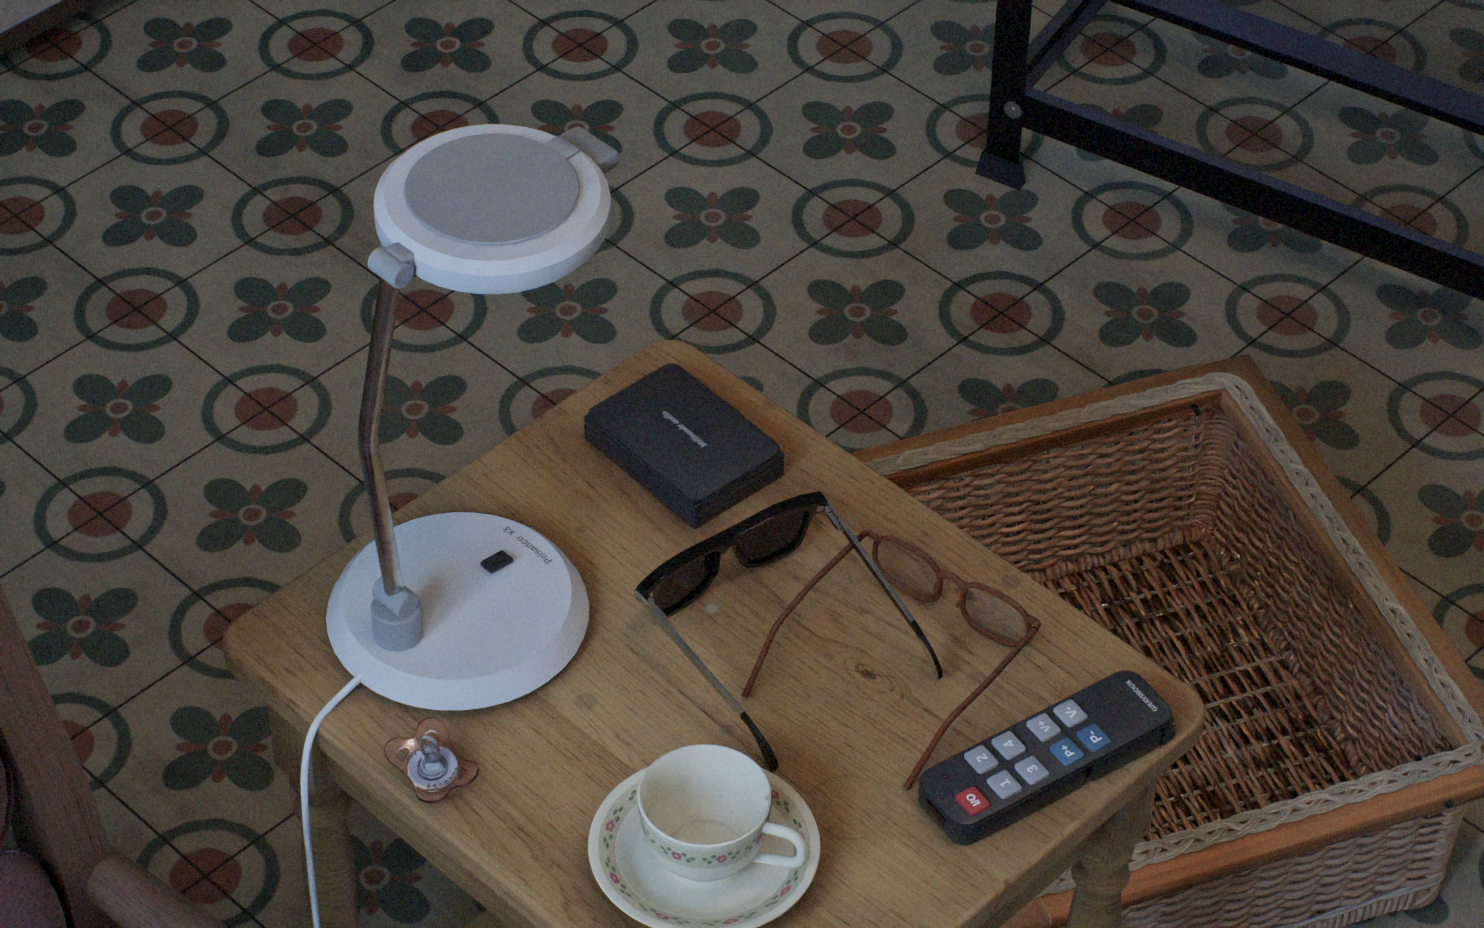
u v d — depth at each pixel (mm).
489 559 2255
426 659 2200
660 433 2350
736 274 3460
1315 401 3342
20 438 3276
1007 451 3011
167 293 3427
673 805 2114
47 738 2014
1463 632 3126
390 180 2062
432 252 2016
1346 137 3634
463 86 3670
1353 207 3373
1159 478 3106
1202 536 3172
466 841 2126
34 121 3620
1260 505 3069
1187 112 3659
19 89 3658
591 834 2105
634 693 2215
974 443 3007
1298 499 2969
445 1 3778
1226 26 3579
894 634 2256
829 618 2265
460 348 3376
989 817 2121
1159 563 3151
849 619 2264
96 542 3179
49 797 2020
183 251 3473
